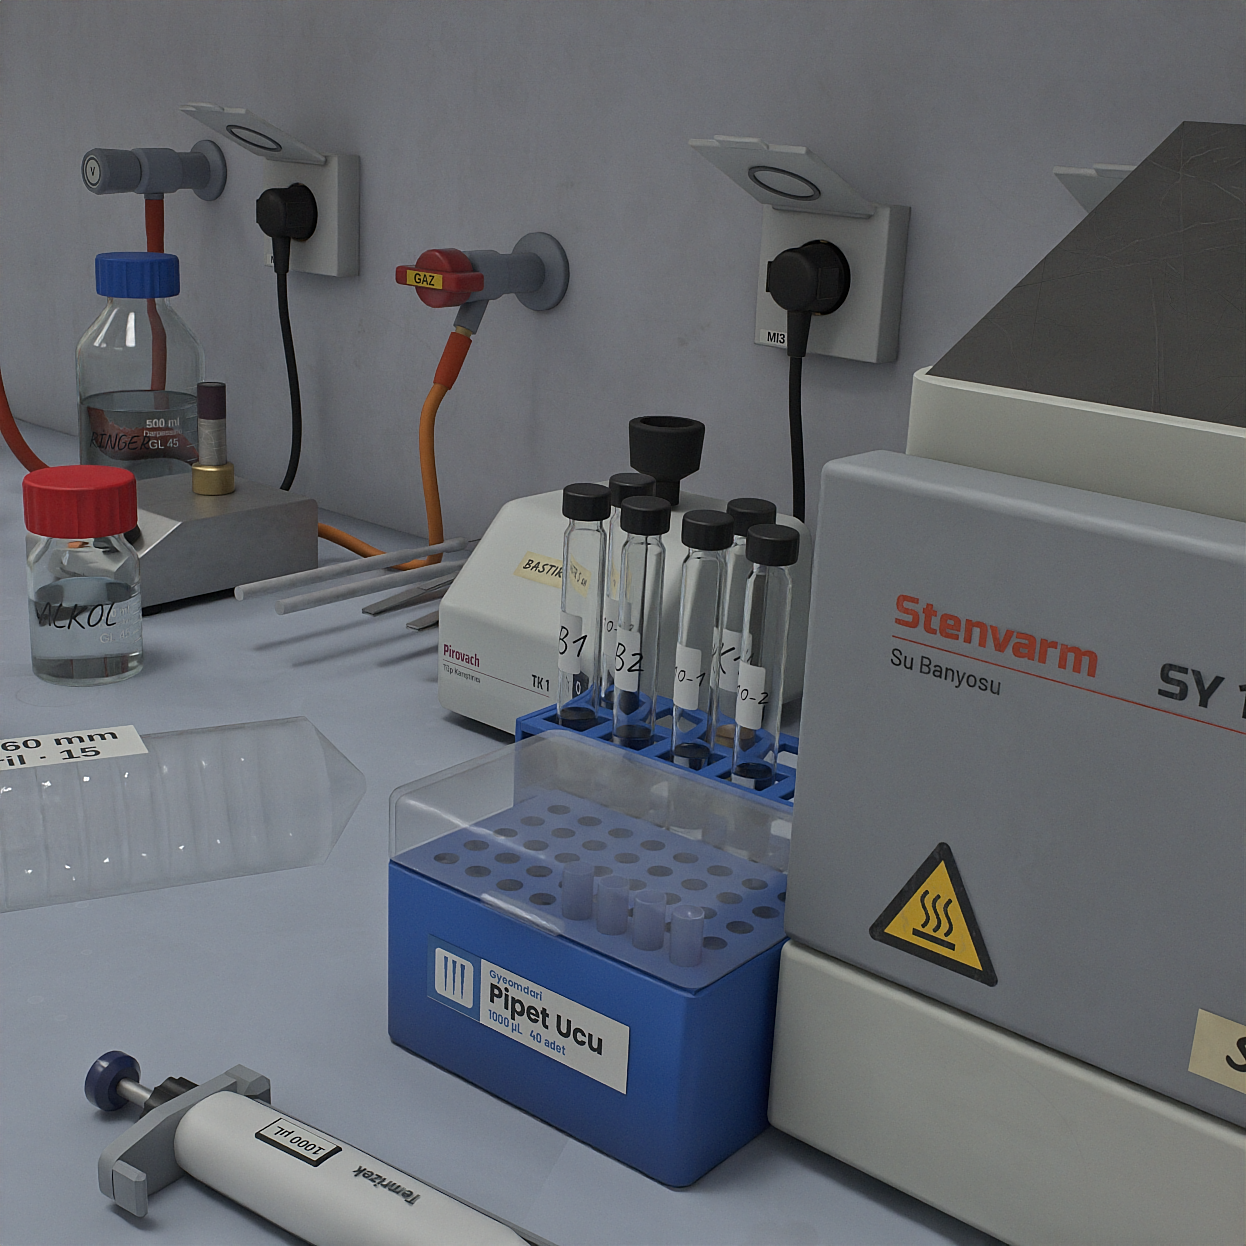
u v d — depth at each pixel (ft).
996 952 1.442
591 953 1.602
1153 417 1.364
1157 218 1.645
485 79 3.454
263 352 4.101
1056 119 2.672
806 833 1.553
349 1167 1.488
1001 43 2.707
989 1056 1.467
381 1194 1.455
